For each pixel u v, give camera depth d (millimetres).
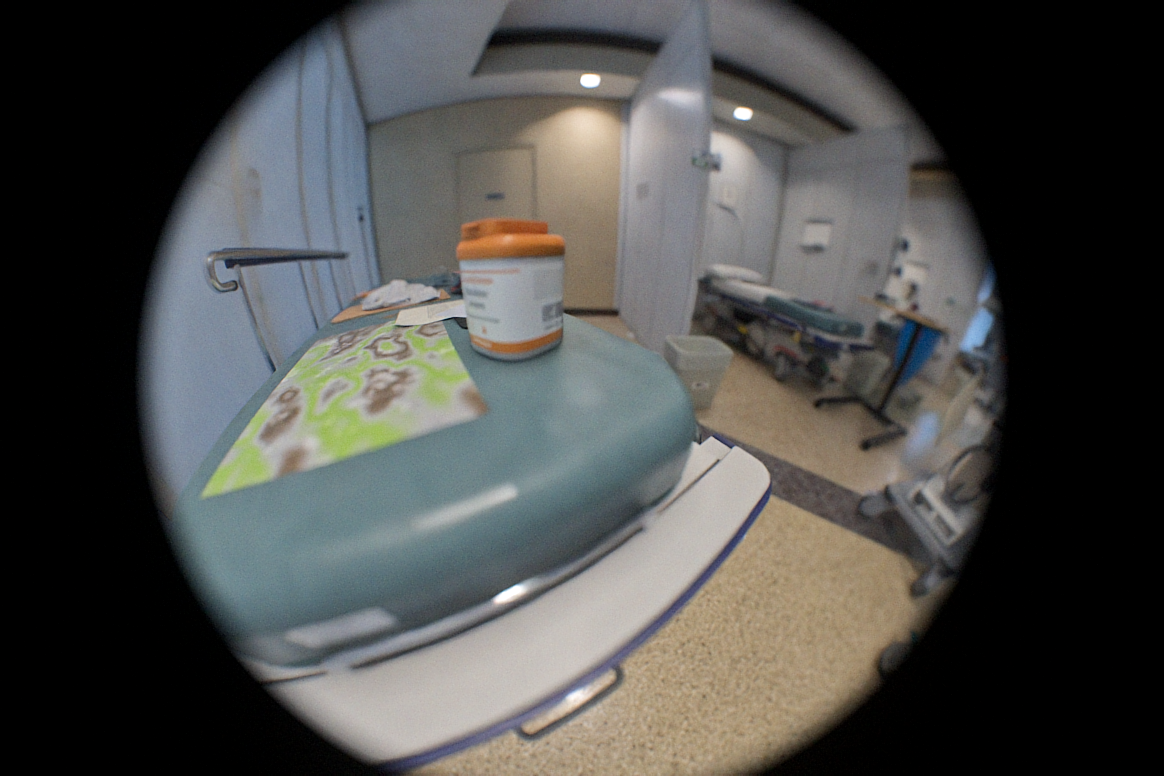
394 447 179
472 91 1763
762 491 279
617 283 3159
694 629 505
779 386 1746
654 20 1085
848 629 355
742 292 2232
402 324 481
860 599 415
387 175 2242
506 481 161
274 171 421
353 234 1586
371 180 2232
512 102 1999
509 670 129
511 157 2353
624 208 2702
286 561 82
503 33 1246
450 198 2508
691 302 1519
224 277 284
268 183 404
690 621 527
